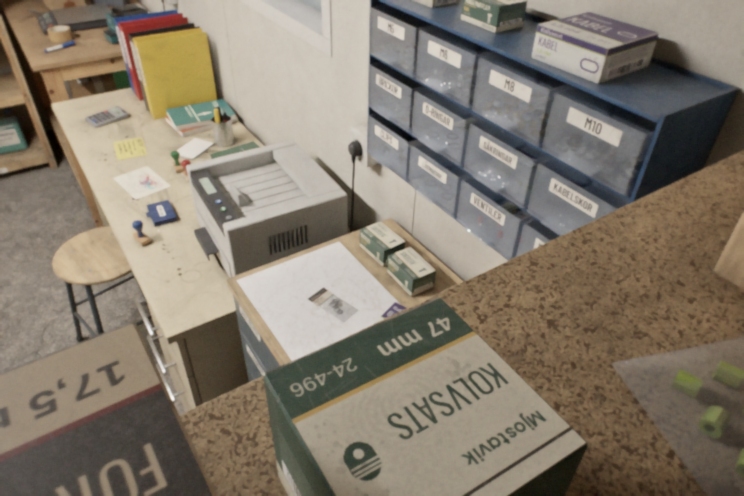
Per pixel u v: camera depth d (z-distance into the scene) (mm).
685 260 343
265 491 222
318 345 1144
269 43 1833
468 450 167
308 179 1574
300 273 1317
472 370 190
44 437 128
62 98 2475
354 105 1500
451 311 212
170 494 119
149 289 1510
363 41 1361
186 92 2308
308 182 1562
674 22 730
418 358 194
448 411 177
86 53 2457
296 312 1216
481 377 188
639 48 717
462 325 207
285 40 1725
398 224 1513
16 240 2853
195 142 2143
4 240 2851
